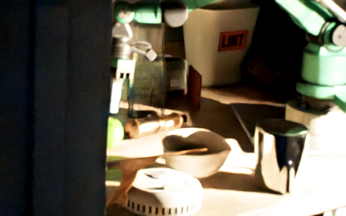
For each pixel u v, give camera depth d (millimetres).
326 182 1554
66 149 843
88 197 874
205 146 1584
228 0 2231
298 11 1730
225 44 2113
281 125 1505
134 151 1658
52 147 819
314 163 1649
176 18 1631
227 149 1508
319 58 1764
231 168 1597
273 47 2432
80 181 863
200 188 1409
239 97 2075
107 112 867
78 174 859
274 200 1458
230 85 2179
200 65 2120
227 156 1519
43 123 806
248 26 2138
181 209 1360
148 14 1618
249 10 2121
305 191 1506
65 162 846
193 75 1978
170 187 1372
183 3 1628
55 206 839
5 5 765
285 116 1845
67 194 857
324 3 1703
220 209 1408
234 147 1714
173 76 2041
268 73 2121
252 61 2143
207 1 1680
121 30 1604
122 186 1376
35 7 771
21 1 773
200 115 1912
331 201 1523
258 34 2385
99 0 822
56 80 803
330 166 1638
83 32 820
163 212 1353
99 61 839
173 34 2229
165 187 1369
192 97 1989
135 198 1364
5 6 765
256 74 2144
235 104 1972
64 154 830
